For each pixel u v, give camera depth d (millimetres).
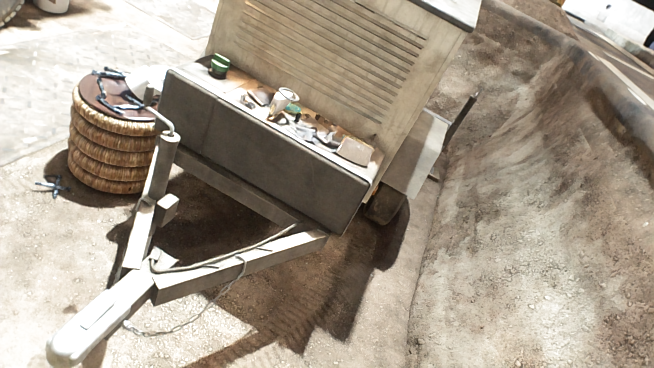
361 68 1850
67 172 2201
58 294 1703
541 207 2533
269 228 2478
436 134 2605
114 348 1630
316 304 2183
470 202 3124
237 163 1842
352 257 2571
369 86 1871
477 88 4619
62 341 1078
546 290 1993
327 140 1773
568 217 2231
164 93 1806
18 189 2005
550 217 2381
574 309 1817
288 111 1865
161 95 1821
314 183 1764
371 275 2511
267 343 1904
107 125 1950
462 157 4057
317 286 2280
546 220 2391
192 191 2460
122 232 2052
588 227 2033
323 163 1711
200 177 1913
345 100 1932
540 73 4418
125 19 3808
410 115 1869
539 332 1838
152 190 1578
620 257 1768
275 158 1771
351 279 2423
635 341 1497
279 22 1866
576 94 3306
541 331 1836
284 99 1729
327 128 1871
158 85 2099
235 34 1953
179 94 1784
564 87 3607
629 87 2963
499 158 3492
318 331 2061
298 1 1804
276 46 1923
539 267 2123
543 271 2089
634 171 2083
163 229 2164
